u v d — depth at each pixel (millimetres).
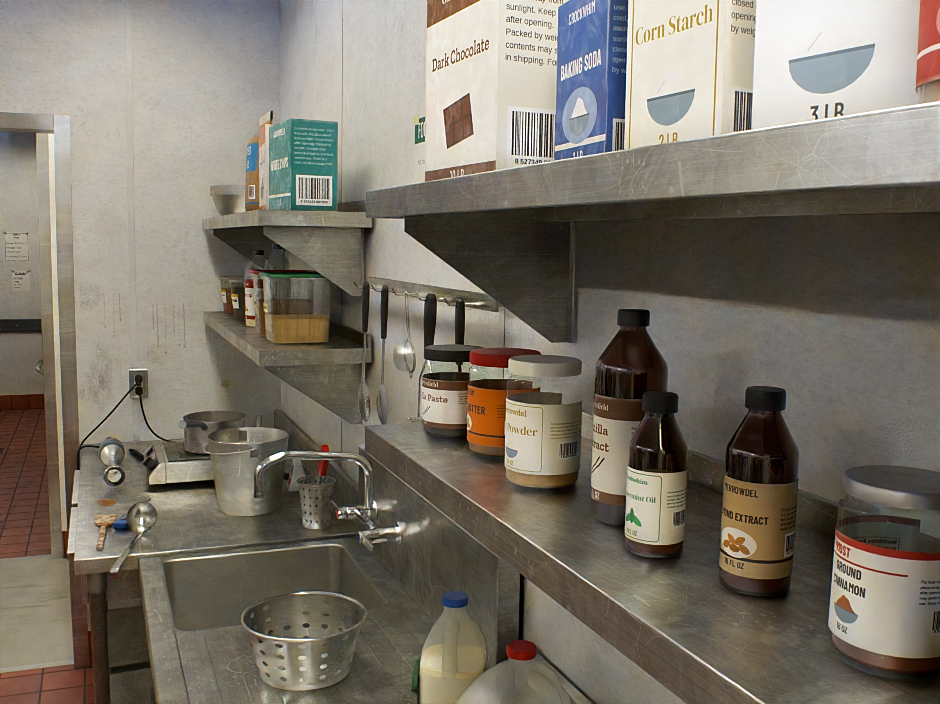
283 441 2680
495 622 1630
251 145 3025
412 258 2180
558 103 1073
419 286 1999
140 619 3524
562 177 813
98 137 3445
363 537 2086
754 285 1048
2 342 8921
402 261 2252
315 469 3080
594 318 1390
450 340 1961
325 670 1628
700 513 999
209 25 3546
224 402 3738
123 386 3584
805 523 951
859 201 866
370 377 2546
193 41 3531
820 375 955
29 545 5077
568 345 1470
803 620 712
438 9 1321
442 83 1317
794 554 868
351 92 2653
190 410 3691
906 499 596
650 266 1245
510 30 1161
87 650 3644
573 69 1029
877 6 623
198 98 3563
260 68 3637
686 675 658
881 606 608
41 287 4697
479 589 1696
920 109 456
